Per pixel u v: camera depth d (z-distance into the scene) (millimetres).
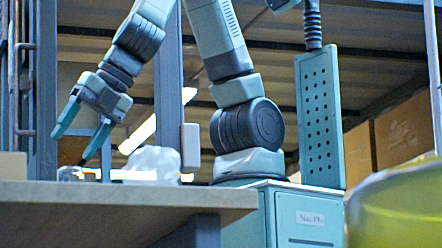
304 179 2521
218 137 2506
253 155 2446
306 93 2556
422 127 5331
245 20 5496
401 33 5749
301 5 5321
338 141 2465
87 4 5227
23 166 1538
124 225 1649
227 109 2519
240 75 2492
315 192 2395
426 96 5311
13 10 3163
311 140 2525
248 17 5460
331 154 2477
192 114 6970
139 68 2220
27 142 3278
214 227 1586
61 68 4739
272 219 2304
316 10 2551
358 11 5413
